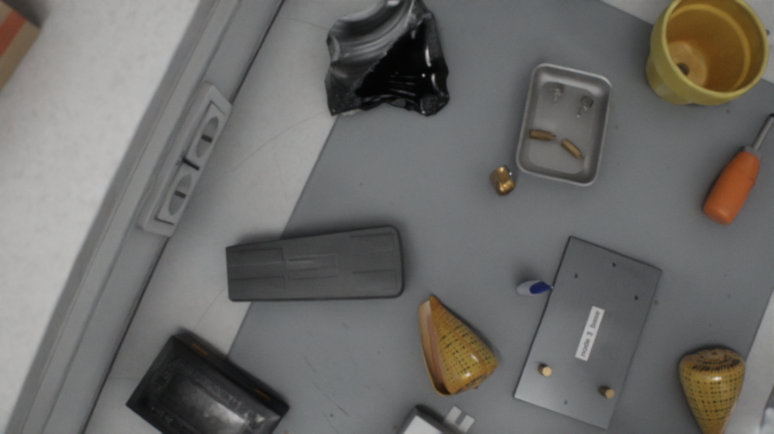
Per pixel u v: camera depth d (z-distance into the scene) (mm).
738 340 656
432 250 670
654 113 678
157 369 622
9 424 326
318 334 664
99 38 341
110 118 337
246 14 624
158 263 675
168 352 623
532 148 673
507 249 668
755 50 601
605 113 663
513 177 675
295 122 686
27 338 327
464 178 675
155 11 341
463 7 692
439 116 682
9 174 335
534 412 653
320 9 696
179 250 676
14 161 336
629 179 672
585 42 686
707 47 659
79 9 342
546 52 686
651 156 674
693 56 674
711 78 664
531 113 674
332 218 674
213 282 672
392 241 605
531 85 664
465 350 612
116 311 628
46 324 328
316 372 661
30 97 339
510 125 679
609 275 657
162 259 675
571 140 673
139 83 338
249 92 689
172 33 340
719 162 672
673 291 661
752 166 641
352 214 674
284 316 666
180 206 645
